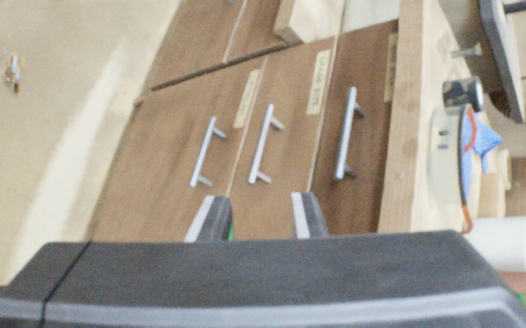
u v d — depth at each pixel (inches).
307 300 2.49
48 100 37.23
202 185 28.70
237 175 26.86
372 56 24.11
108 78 42.63
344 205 20.69
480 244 21.42
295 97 26.78
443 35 23.39
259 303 2.48
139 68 45.96
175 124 34.89
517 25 44.93
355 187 20.76
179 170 31.34
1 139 33.35
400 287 2.53
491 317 2.38
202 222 4.73
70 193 38.27
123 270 2.87
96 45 41.72
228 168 27.75
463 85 20.55
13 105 34.42
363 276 2.68
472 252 2.85
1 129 33.40
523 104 36.11
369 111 22.40
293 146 24.87
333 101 24.47
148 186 33.16
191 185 26.68
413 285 2.54
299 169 23.72
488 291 2.39
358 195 20.43
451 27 29.32
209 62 36.16
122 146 43.54
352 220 19.99
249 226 24.13
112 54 43.23
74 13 39.72
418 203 16.78
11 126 34.17
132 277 2.78
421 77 19.00
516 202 36.03
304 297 2.52
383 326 2.33
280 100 27.59
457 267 2.68
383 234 3.19
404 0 22.01
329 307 2.42
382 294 2.48
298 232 4.32
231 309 2.44
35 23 36.32
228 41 35.80
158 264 2.94
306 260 2.92
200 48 38.60
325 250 3.03
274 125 25.76
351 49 25.53
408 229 16.09
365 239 3.14
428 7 21.50
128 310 2.45
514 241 20.17
